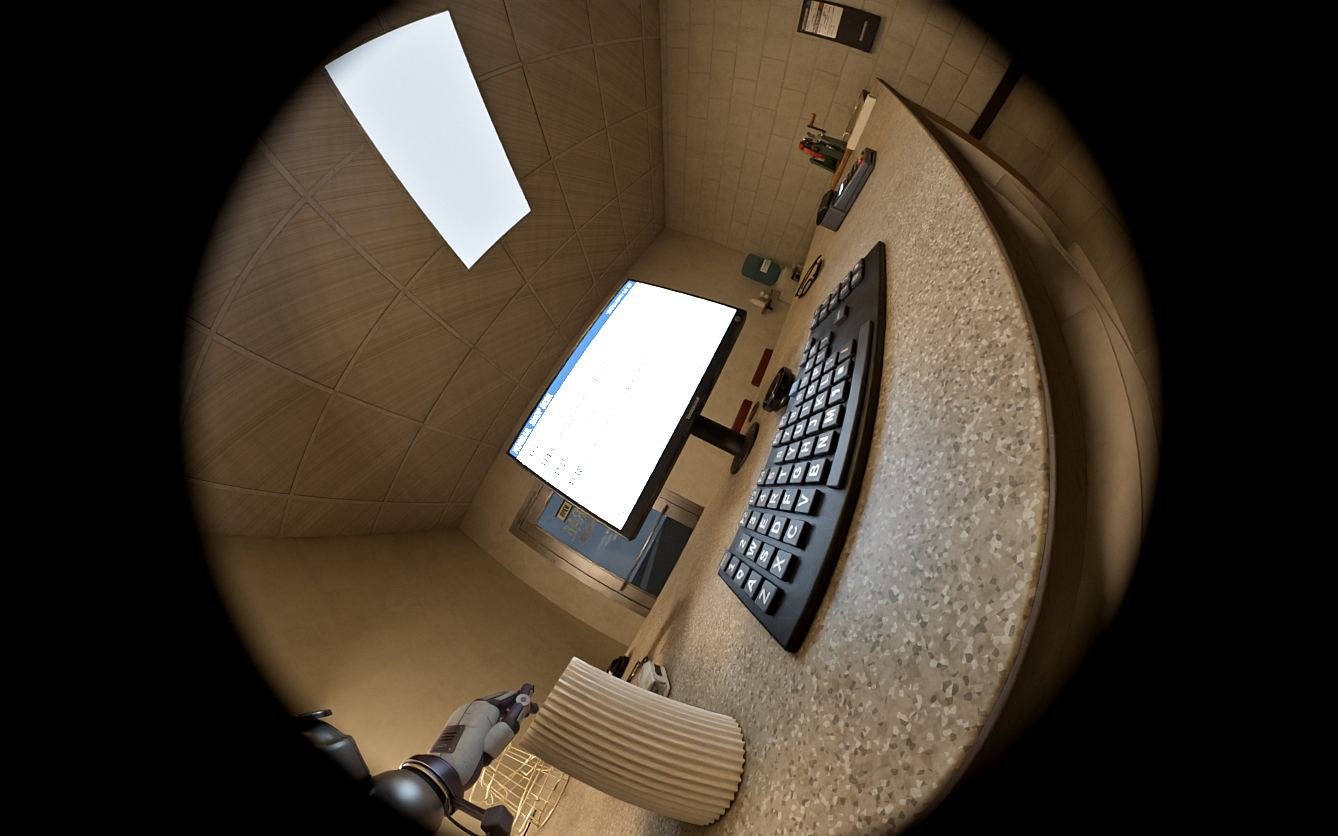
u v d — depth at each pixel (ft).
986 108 1.712
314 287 1.690
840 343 0.727
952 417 0.266
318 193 1.198
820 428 0.614
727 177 7.041
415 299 3.229
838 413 0.552
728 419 7.373
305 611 1.258
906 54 1.876
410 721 1.200
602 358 1.699
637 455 1.417
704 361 1.585
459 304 4.094
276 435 1.614
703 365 1.575
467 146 2.549
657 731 0.250
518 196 3.941
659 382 1.571
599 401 1.578
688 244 9.755
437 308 3.700
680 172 7.540
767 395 1.317
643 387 1.573
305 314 1.696
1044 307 0.171
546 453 1.493
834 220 1.549
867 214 0.980
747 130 5.390
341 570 2.304
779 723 0.233
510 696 0.655
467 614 3.643
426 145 2.034
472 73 1.769
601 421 1.525
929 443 0.295
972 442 0.219
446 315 3.936
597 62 3.134
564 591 5.863
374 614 2.189
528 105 2.875
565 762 0.187
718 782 0.183
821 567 0.371
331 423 2.473
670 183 8.093
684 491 6.747
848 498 0.409
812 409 0.709
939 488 0.245
